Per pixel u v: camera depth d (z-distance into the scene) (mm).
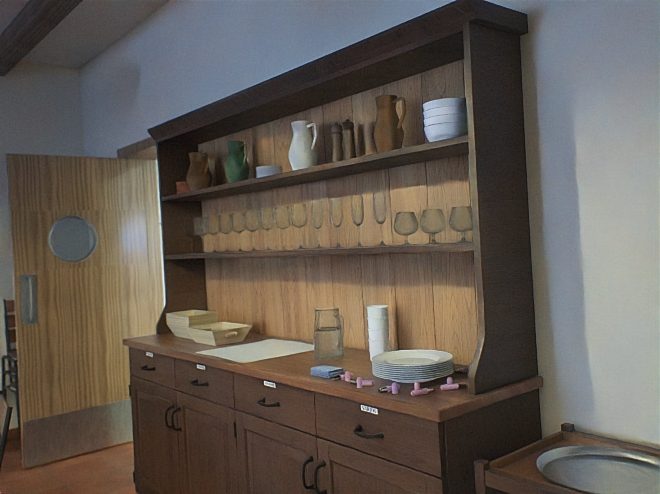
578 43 1890
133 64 4405
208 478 2760
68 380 4309
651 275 1757
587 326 1906
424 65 2235
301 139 2657
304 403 2189
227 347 2906
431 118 2042
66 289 4319
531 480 1532
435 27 1943
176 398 2971
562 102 1937
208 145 3592
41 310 4216
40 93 5059
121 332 4545
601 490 1505
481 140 1880
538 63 1994
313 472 2166
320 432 2126
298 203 2956
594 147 1865
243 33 3304
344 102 2672
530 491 1506
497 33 1948
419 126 2352
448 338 2289
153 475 3213
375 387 1975
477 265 1870
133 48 4392
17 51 4310
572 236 1930
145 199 4698
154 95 4170
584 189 1894
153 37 4138
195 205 3664
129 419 4561
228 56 3430
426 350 2200
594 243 1877
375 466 1922
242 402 2510
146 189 4749
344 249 2339
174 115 3961
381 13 2517
